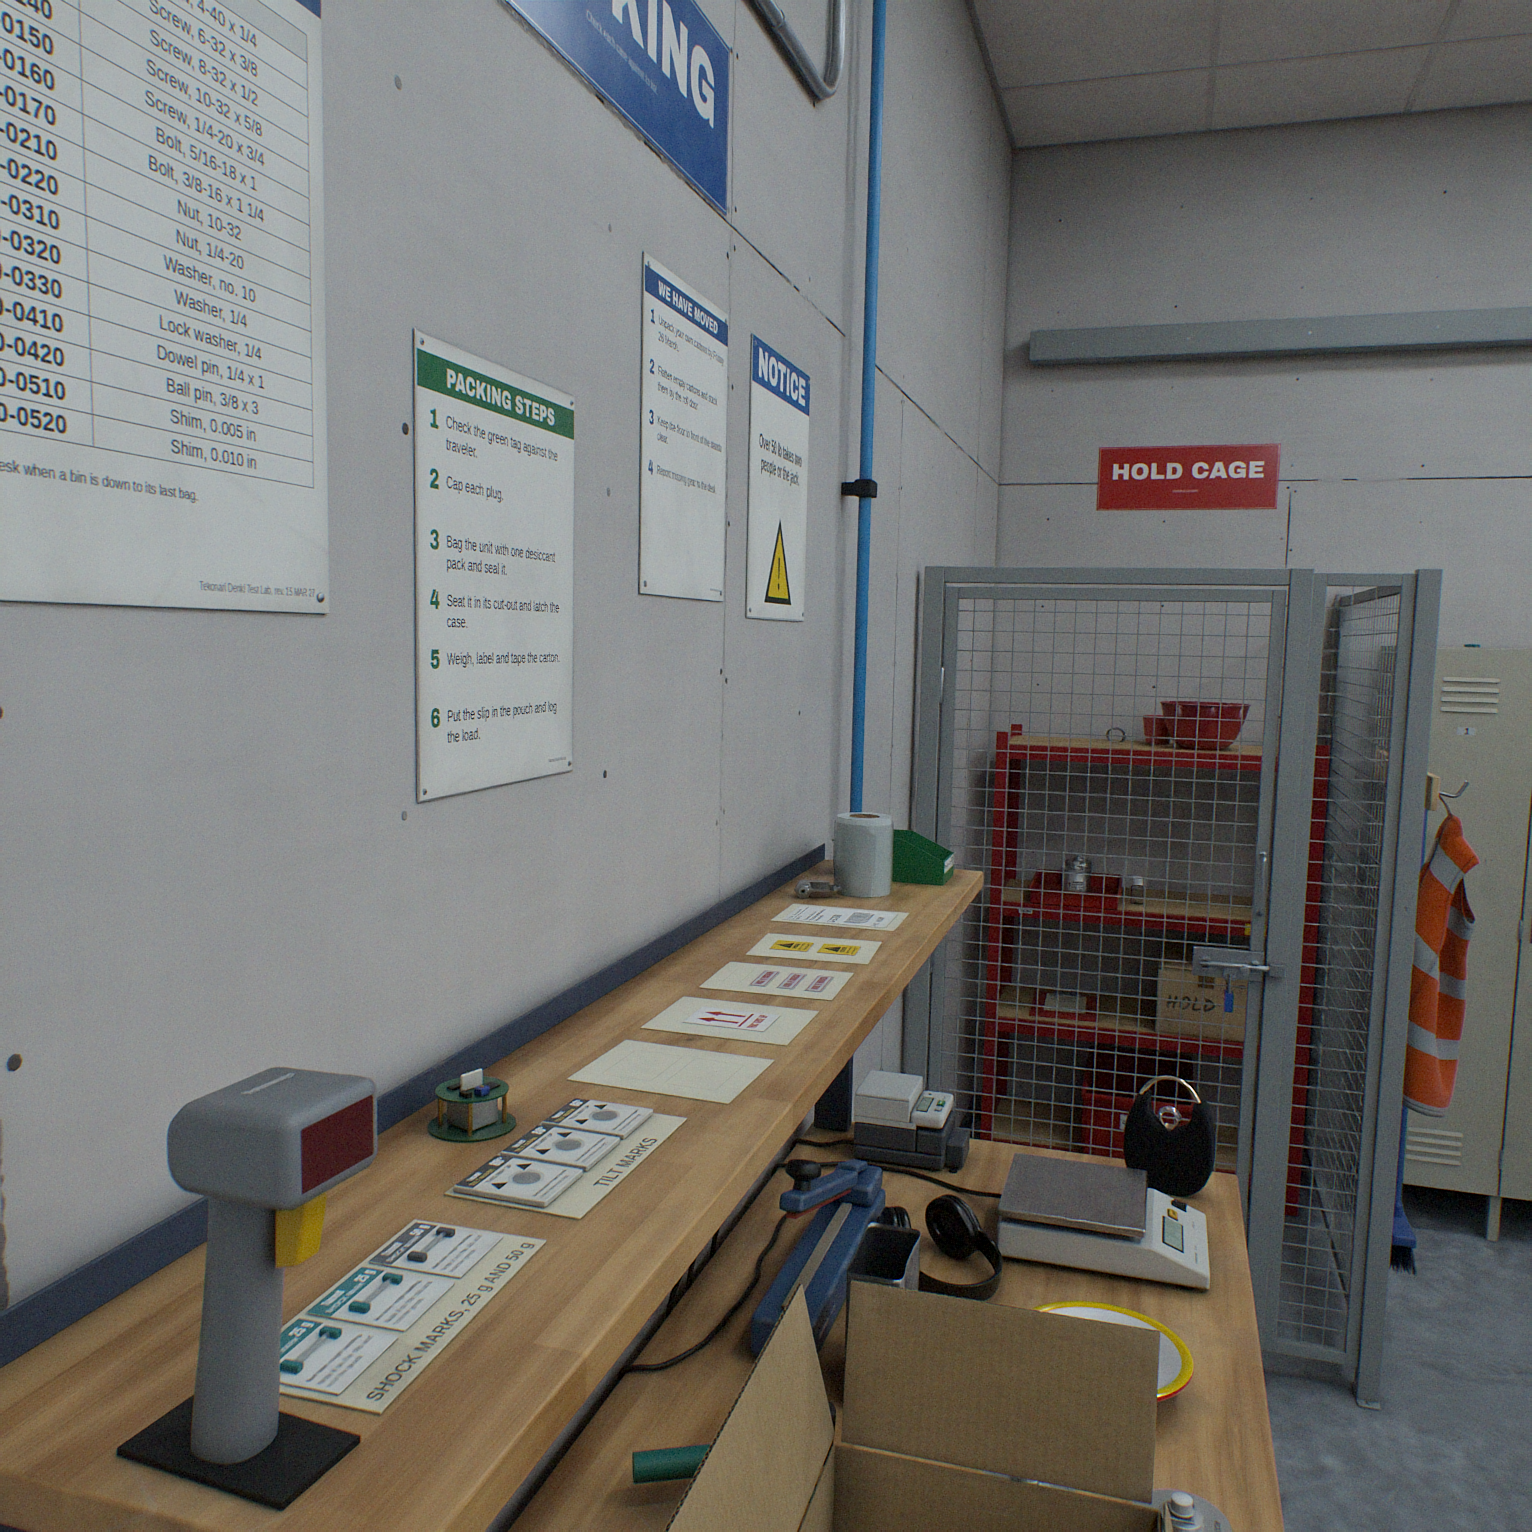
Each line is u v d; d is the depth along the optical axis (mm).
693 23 1603
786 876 2131
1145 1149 2126
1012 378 4558
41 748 729
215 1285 608
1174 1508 1159
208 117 822
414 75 1042
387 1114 1040
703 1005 1409
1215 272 4327
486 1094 1037
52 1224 754
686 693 1708
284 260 898
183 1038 849
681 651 1683
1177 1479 1391
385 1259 820
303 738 951
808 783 2325
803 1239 1796
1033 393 4542
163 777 819
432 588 1102
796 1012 1391
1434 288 4137
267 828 918
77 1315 745
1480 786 3801
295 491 922
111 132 749
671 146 1557
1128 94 4014
